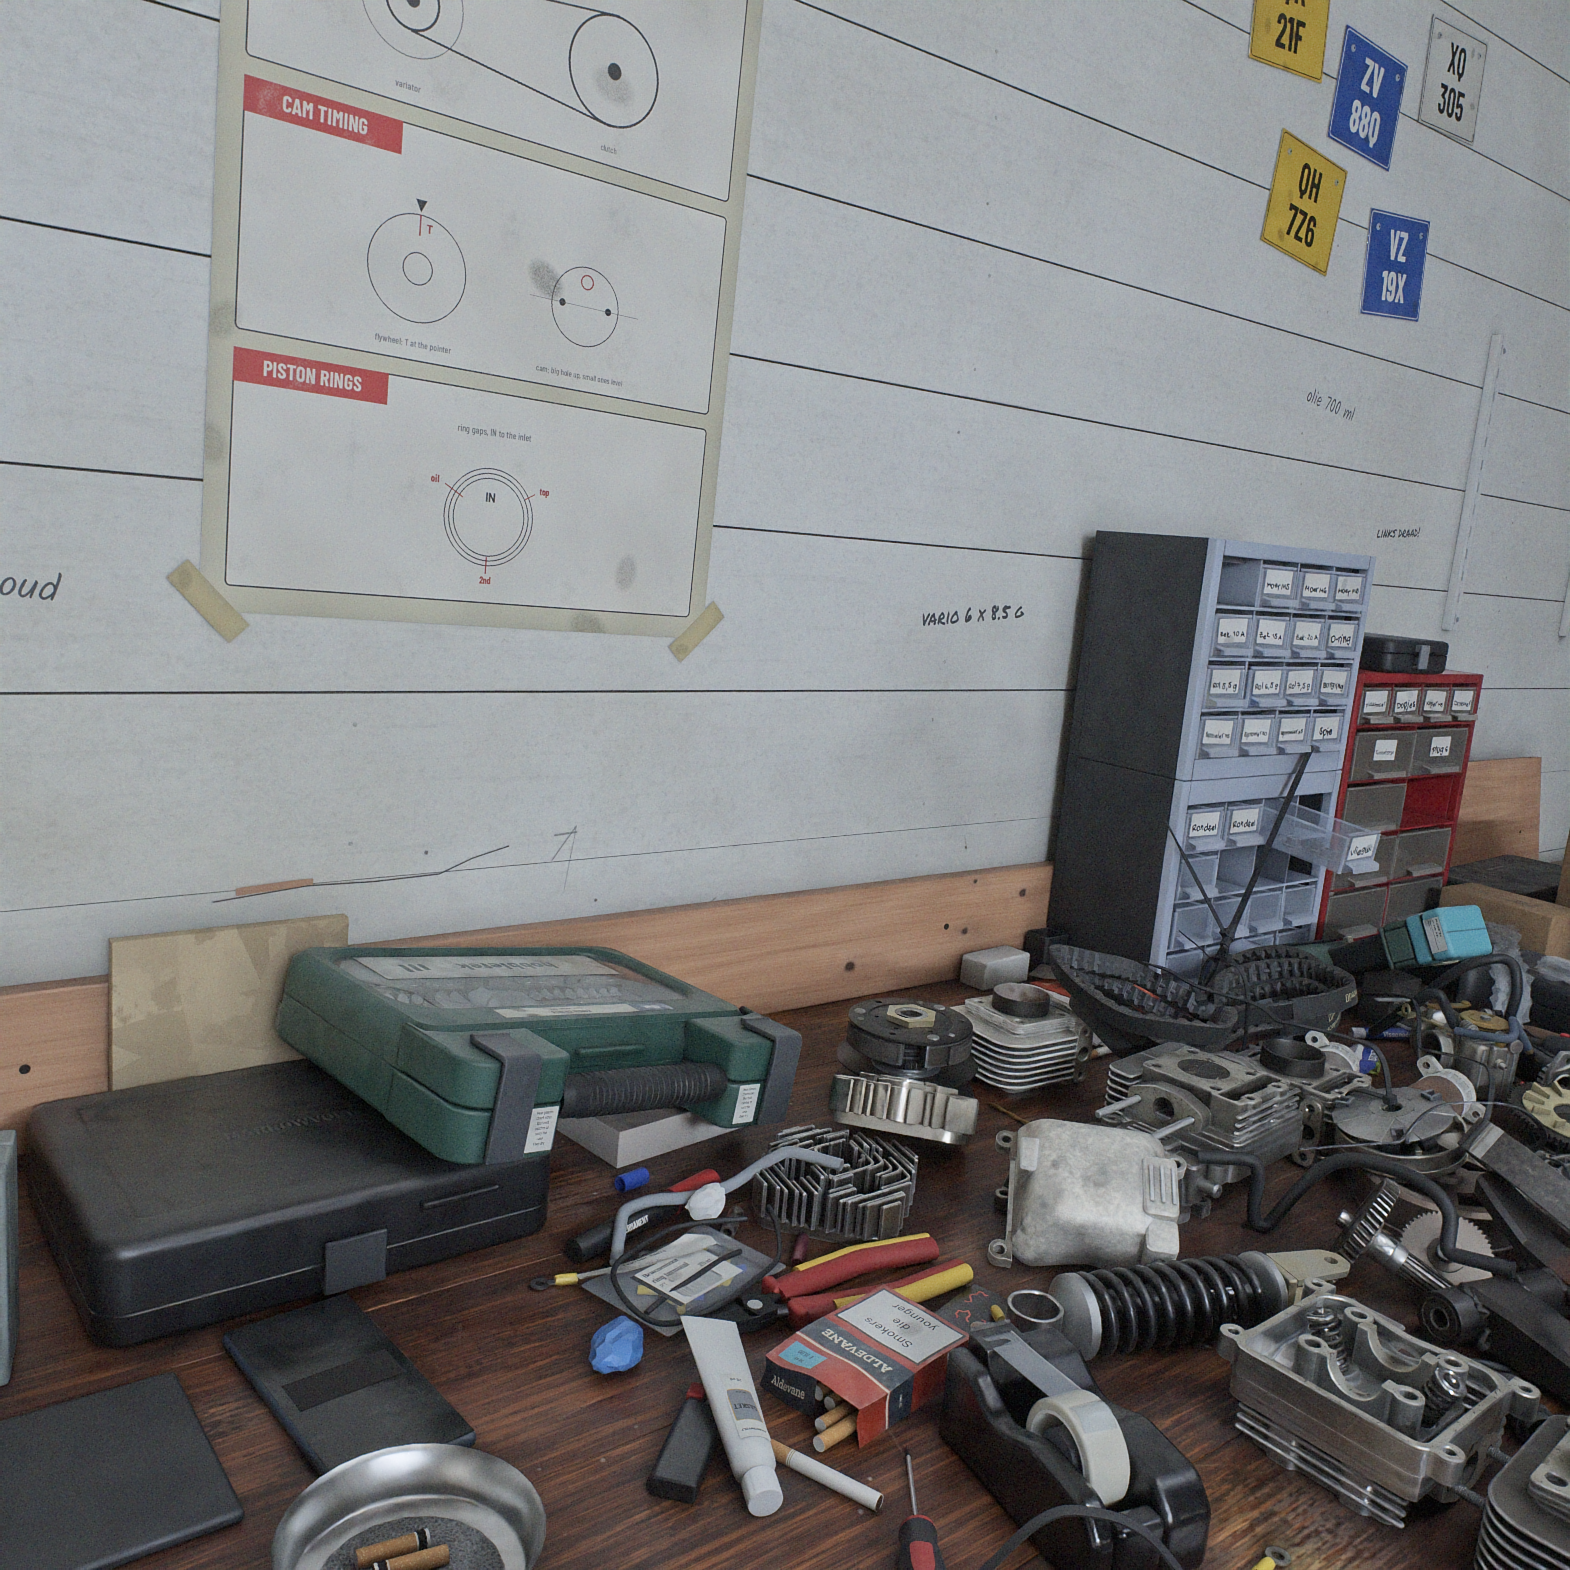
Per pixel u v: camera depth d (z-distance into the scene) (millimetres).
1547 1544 594
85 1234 722
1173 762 1390
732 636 1212
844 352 1228
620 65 1041
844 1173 908
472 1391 709
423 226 973
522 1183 849
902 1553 602
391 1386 694
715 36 1086
